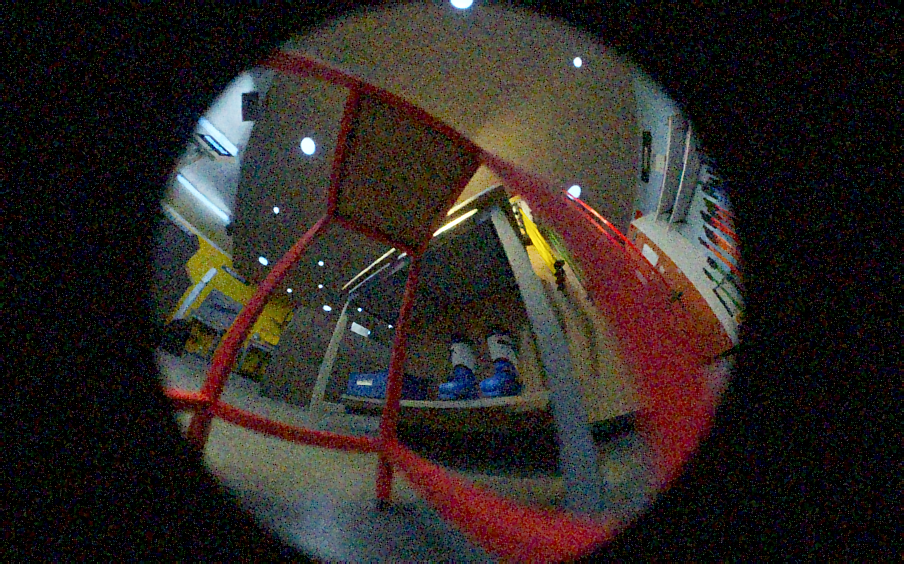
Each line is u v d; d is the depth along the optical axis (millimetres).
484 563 63
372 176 383
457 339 644
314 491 158
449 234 645
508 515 50
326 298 3660
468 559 71
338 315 4326
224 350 156
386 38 587
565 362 210
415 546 90
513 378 491
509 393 451
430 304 987
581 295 696
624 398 389
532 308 290
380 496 172
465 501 69
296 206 1829
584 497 96
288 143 1179
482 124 1248
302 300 3761
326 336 1810
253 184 1425
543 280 869
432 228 495
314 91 840
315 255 2583
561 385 197
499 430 594
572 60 604
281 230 2101
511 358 540
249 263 2609
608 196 1638
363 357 2153
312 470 229
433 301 947
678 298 261
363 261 2740
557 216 91
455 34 592
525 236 1072
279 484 134
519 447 550
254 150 1098
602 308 56
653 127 691
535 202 114
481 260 711
